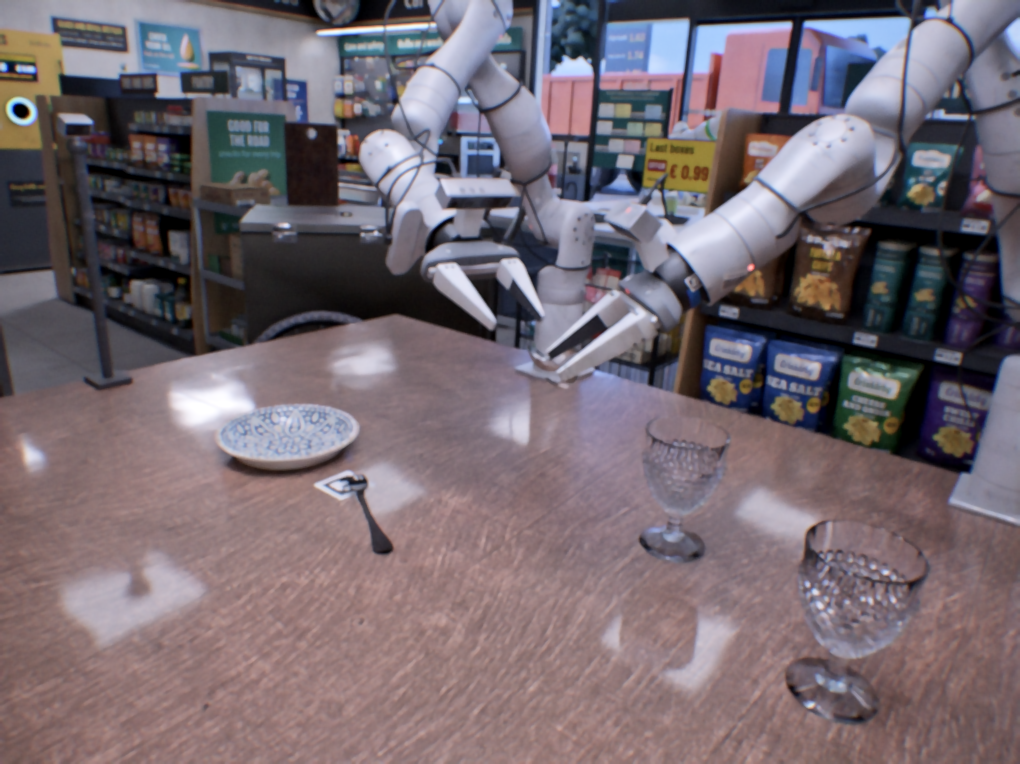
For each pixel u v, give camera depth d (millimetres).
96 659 620
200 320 3778
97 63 6362
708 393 2129
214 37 7109
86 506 860
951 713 611
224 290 3843
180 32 6838
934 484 1038
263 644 650
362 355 1480
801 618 727
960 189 1861
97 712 565
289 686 603
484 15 1011
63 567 742
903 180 1772
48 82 5465
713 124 4234
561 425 1179
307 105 8087
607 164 6340
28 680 592
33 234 5639
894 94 656
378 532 831
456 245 815
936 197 1723
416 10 7426
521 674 632
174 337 4025
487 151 5017
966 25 668
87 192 1149
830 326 1855
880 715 605
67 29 6100
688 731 579
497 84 1138
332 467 993
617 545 841
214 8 7038
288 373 1352
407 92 966
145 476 939
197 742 543
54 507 853
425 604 718
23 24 5865
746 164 2003
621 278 6081
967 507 962
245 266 2502
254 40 7435
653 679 634
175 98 4069
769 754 561
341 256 2569
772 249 661
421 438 1101
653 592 757
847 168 630
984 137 813
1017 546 882
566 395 1316
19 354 3791
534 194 1293
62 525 817
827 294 1867
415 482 964
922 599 767
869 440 1858
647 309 659
